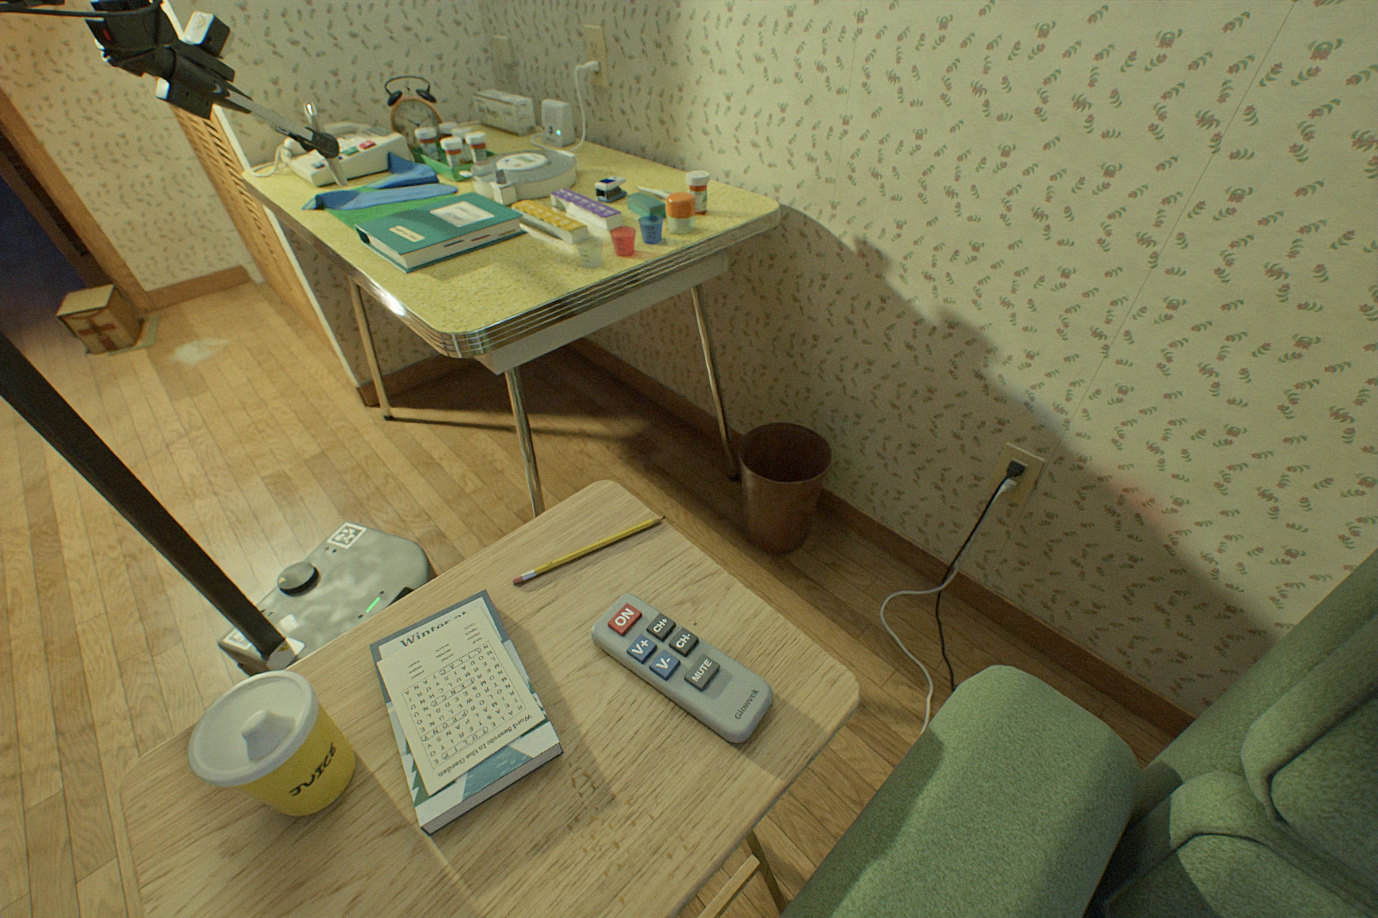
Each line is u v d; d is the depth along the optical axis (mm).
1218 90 673
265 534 1550
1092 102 759
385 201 1198
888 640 1274
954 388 1104
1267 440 795
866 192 1045
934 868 429
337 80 1488
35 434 1891
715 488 1629
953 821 451
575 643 549
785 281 1282
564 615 571
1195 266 762
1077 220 832
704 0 1098
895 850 441
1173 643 1030
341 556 1280
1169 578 980
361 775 468
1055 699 524
